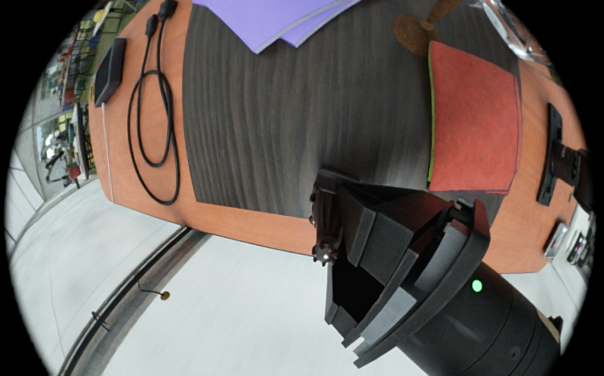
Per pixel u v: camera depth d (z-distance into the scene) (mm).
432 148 135
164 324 153
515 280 168
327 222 108
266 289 234
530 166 75
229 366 130
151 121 196
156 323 150
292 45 116
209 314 185
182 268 248
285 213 226
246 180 214
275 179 204
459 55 57
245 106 164
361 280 96
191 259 270
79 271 147
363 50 105
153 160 240
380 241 54
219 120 178
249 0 71
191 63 137
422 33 64
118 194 358
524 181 92
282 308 208
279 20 89
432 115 118
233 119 175
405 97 121
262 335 172
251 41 106
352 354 150
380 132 148
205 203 256
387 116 137
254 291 229
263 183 211
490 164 104
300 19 87
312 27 95
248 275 254
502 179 104
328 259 89
